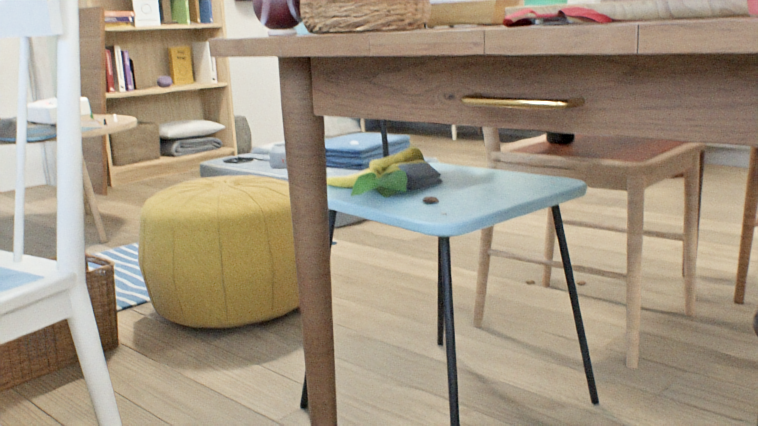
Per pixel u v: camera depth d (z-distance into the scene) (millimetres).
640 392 1529
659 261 2331
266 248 1862
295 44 885
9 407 1584
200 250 1823
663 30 587
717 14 750
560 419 1440
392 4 885
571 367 1651
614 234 2639
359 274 2335
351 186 1411
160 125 4235
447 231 1148
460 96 828
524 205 1250
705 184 3339
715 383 1552
